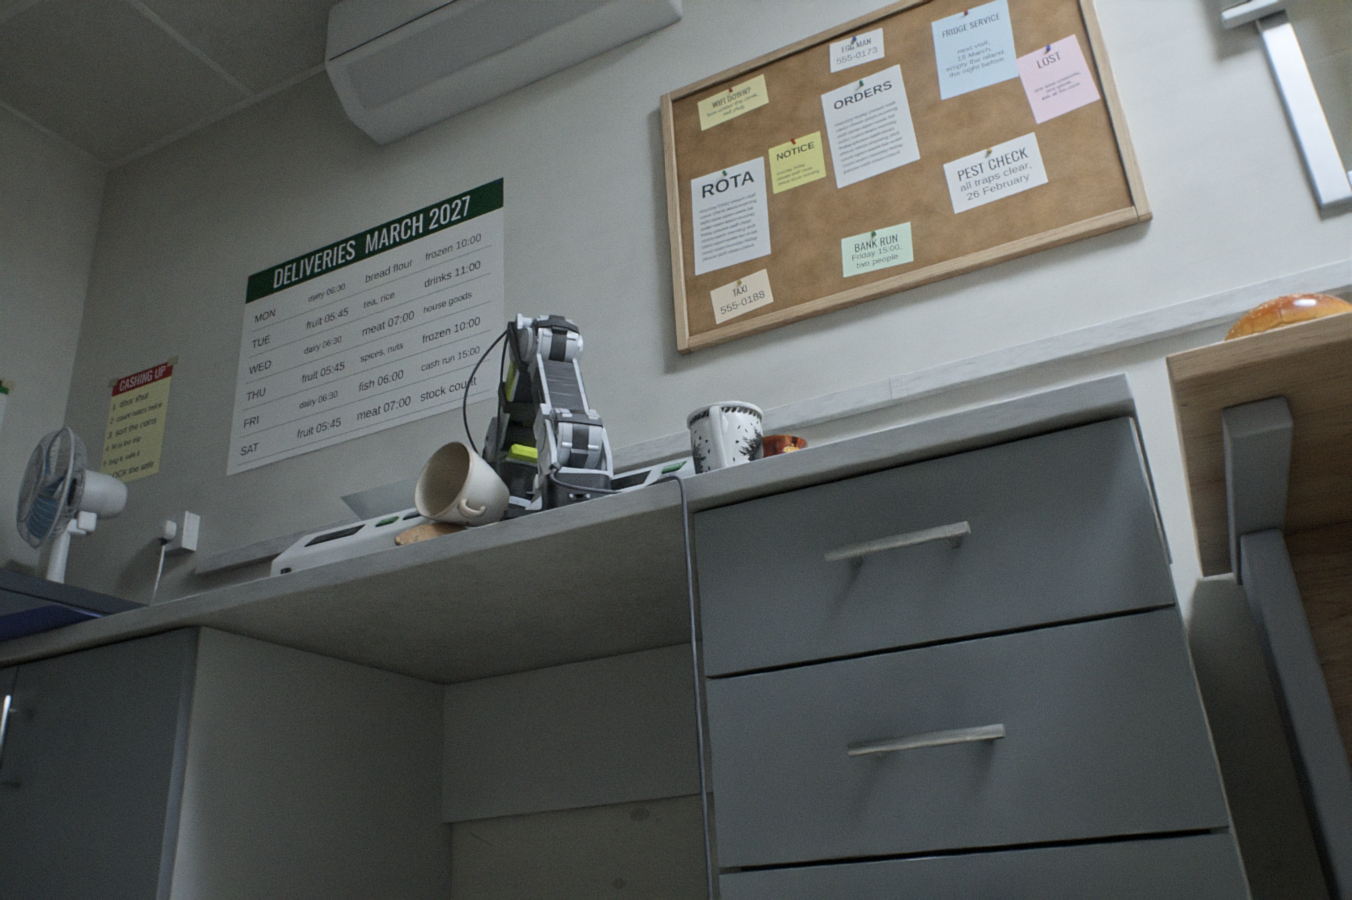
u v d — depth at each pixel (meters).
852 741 1.002
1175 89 1.704
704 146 2.081
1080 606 0.951
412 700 1.824
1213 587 1.447
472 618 1.515
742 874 1.007
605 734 1.737
